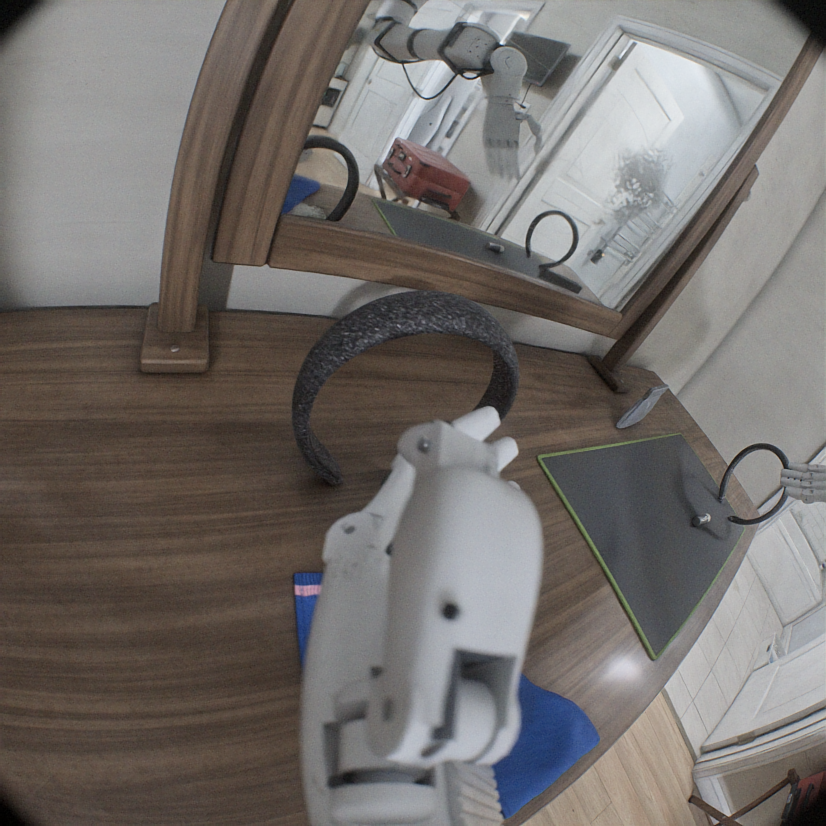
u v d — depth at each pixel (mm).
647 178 351
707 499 527
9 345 208
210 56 142
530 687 211
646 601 309
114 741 103
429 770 54
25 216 193
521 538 54
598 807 730
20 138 141
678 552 387
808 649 1031
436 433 80
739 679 1317
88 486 187
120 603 155
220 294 362
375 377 379
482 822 50
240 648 172
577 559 318
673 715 1068
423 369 423
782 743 577
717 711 1127
